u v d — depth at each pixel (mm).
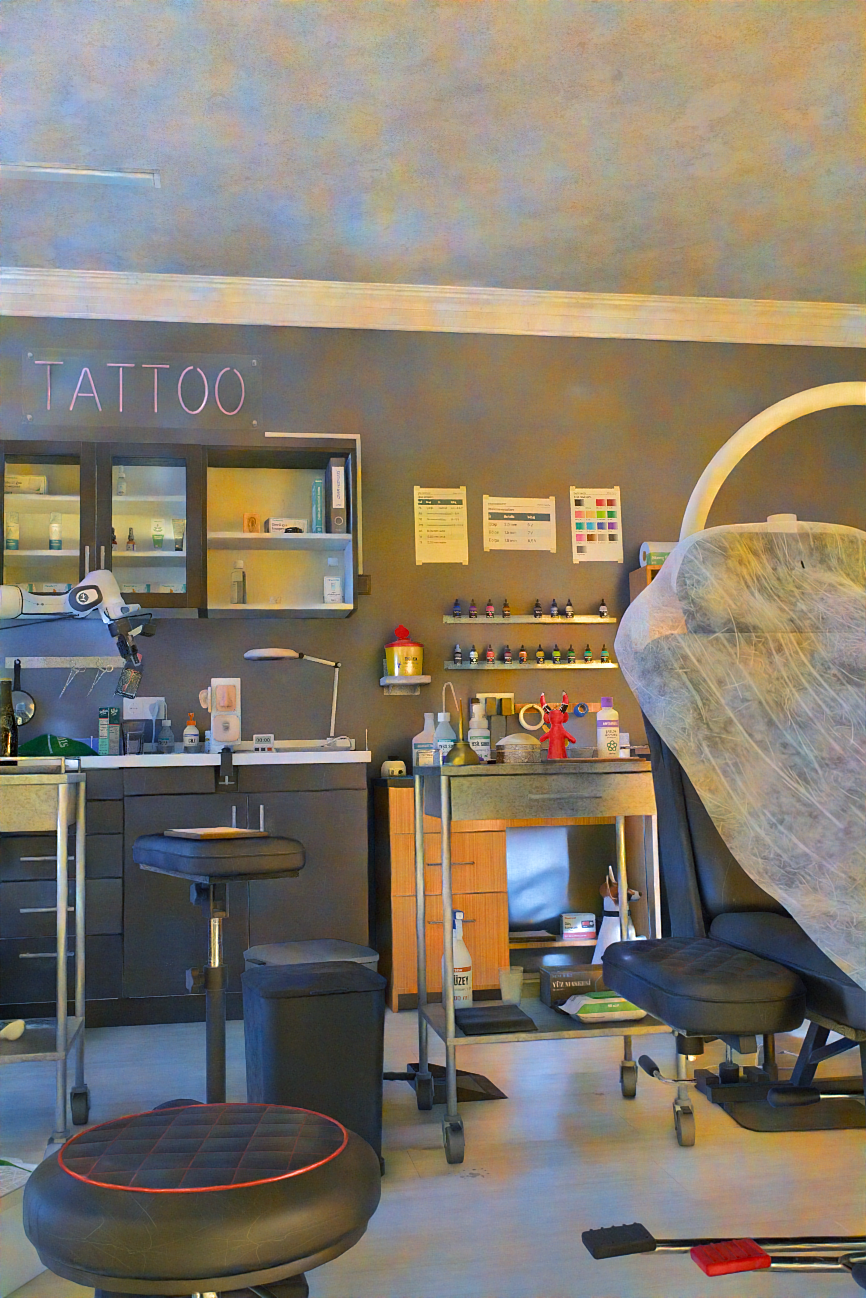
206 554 4531
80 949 3073
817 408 2619
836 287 5058
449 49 3308
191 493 4524
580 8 3139
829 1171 2605
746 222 4422
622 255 4691
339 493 4649
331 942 3114
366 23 3183
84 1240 1076
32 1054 2677
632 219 4378
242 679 4807
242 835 2169
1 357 4772
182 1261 1057
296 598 4851
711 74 3455
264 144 3794
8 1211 2063
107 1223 1073
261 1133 1243
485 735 3140
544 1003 3099
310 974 2653
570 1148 2794
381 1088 2647
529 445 5088
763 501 5235
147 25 3173
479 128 3725
